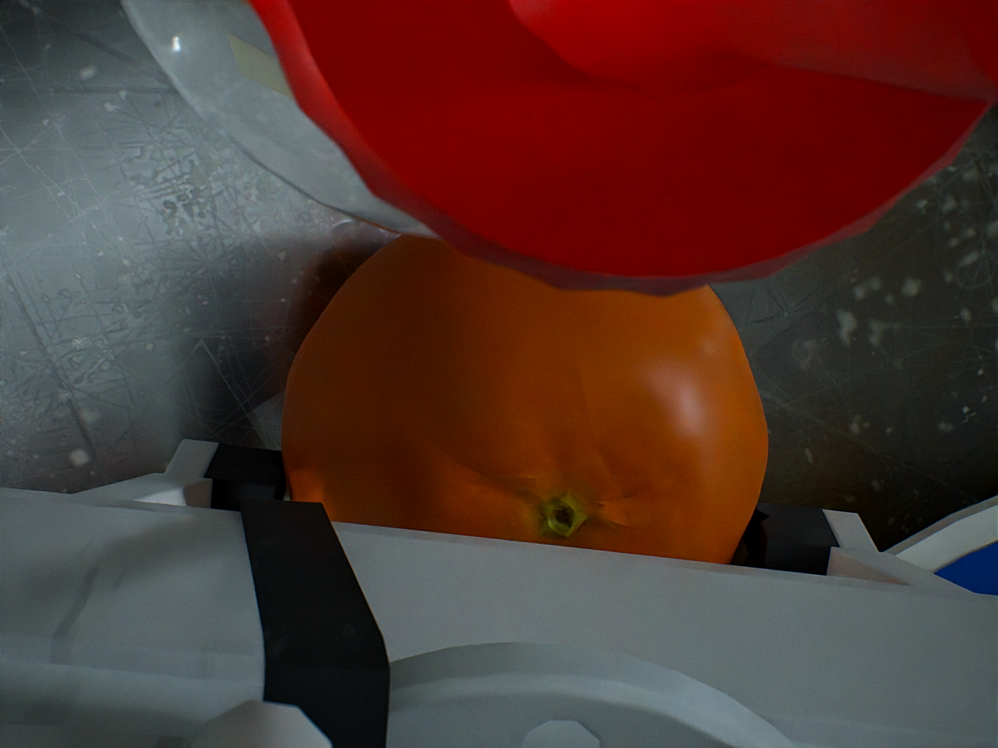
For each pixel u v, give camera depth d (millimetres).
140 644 167
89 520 193
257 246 259
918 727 170
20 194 250
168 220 255
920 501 293
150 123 250
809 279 276
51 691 162
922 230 277
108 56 246
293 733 92
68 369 259
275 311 262
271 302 262
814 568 238
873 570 230
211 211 256
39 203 251
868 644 186
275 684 135
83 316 257
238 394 265
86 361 259
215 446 247
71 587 177
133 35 246
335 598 156
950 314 283
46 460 263
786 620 189
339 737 136
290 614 148
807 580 200
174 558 186
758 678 175
